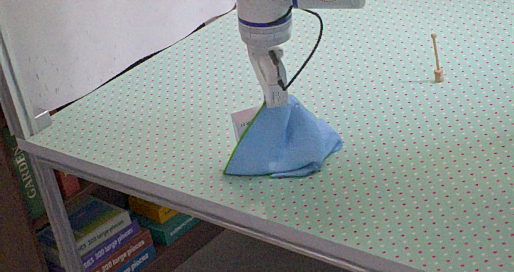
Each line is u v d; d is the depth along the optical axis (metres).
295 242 1.954
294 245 1.966
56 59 2.524
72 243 2.589
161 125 2.374
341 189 2.004
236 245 3.517
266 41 1.988
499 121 2.114
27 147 2.445
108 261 3.242
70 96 2.571
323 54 2.542
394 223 1.874
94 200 3.367
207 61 2.632
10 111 2.422
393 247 1.813
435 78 2.307
